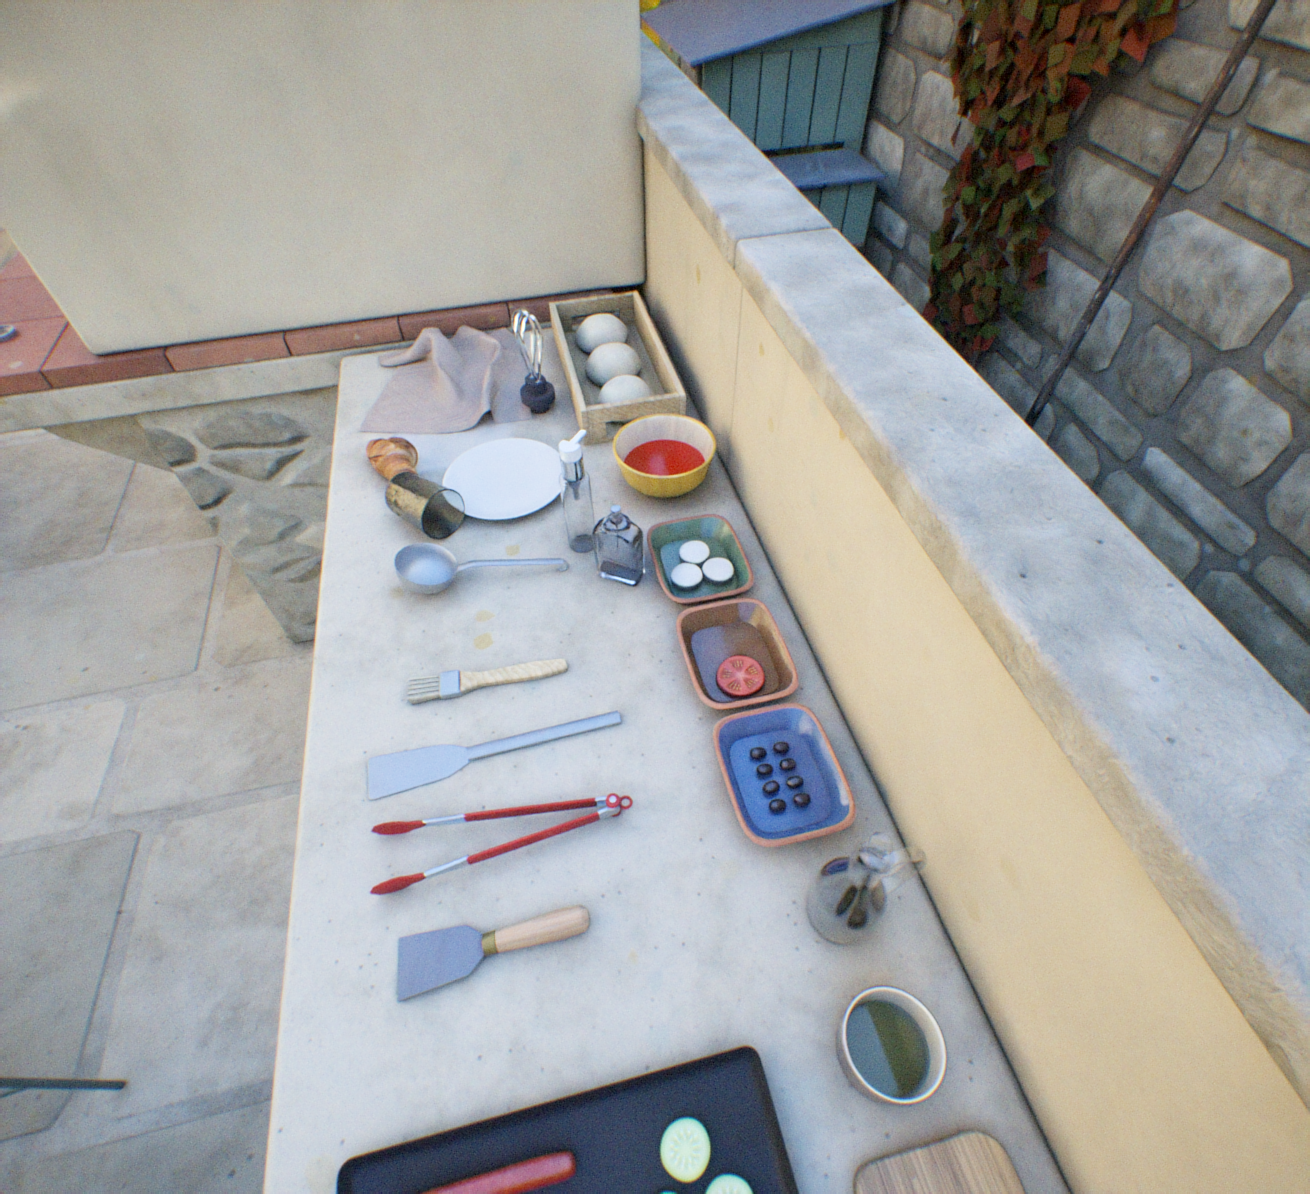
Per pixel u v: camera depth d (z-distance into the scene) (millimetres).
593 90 1198
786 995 655
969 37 2130
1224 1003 384
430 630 944
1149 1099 456
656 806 777
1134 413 1923
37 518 2424
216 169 1160
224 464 1564
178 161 1141
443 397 1280
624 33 1149
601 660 906
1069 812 480
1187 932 381
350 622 956
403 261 1333
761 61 2610
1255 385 1595
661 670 894
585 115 1223
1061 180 1997
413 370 1356
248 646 2046
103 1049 1403
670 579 985
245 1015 1434
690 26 2748
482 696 874
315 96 1119
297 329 1390
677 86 1281
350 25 1065
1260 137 1487
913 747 689
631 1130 591
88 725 1885
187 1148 1296
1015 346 2301
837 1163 575
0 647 2063
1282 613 1634
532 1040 636
